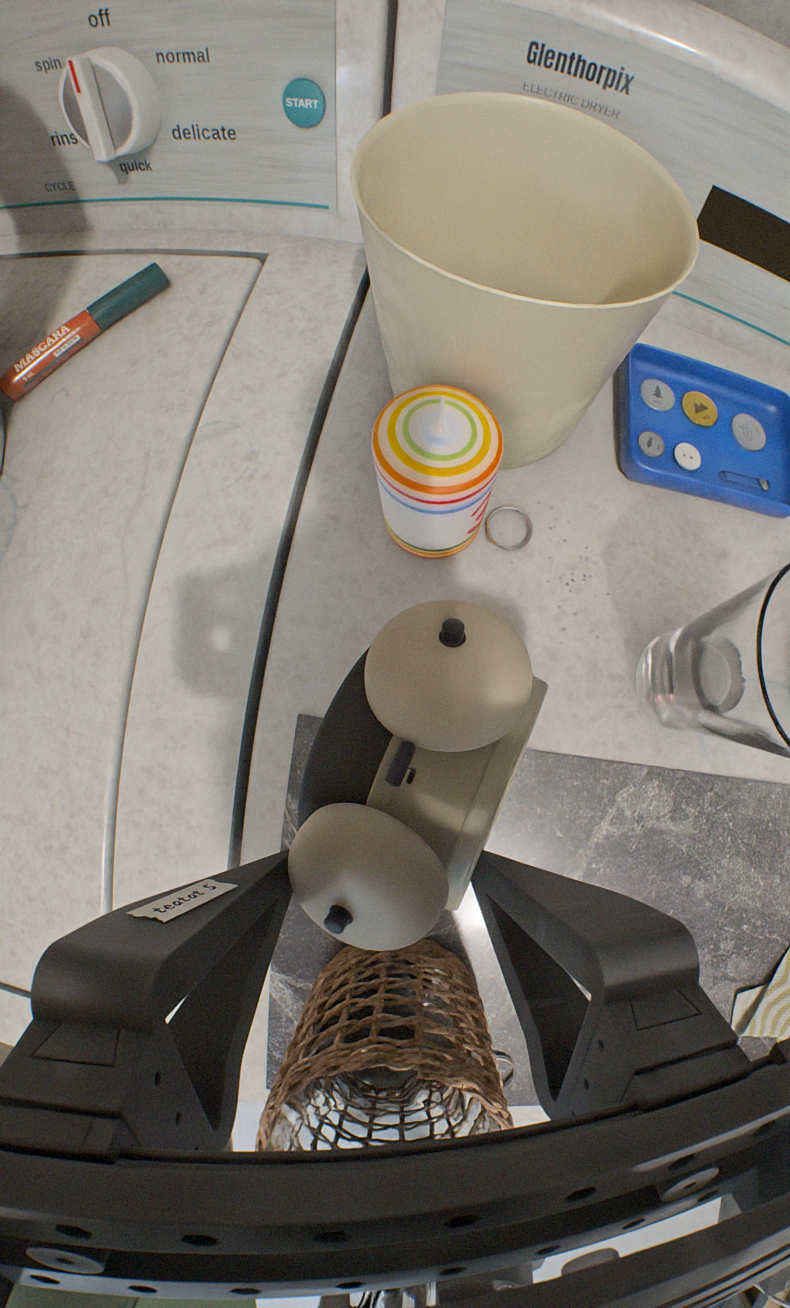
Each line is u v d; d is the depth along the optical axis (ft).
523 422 0.597
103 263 0.632
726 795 0.813
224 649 0.684
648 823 0.786
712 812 0.808
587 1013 0.230
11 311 0.600
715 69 0.399
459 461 0.501
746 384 0.792
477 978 0.735
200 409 0.684
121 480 0.651
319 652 0.709
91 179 0.534
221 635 0.684
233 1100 0.240
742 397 0.826
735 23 0.366
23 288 0.602
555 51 0.411
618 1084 0.192
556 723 0.767
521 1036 0.746
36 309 0.610
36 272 0.606
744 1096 0.166
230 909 0.262
